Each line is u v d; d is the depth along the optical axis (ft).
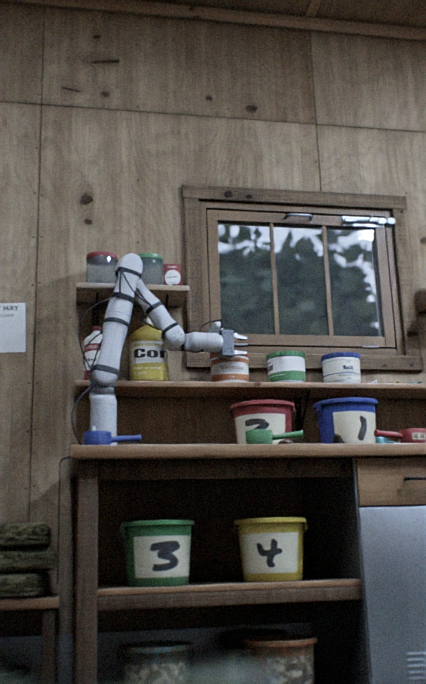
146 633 9.750
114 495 10.119
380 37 12.762
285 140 11.941
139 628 9.757
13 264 10.664
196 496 10.307
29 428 10.141
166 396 10.520
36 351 10.415
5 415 10.128
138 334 10.123
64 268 10.781
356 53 12.594
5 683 1.365
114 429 9.280
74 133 11.330
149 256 10.462
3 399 10.175
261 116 11.974
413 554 8.559
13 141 11.127
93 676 7.708
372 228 11.872
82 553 7.985
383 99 12.461
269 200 11.556
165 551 8.289
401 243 11.782
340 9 12.400
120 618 9.747
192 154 11.590
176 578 8.295
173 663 8.063
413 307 11.542
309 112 12.149
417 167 12.249
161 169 11.435
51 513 9.920
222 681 1.306
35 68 11.485
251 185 11.637
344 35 12.642
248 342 10.992
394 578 8.453
